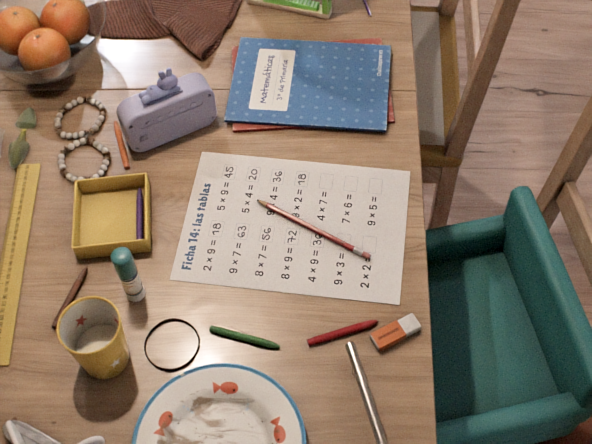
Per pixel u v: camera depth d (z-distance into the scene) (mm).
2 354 1017
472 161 2100
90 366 955
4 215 1134
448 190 1605
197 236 1106
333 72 1245
